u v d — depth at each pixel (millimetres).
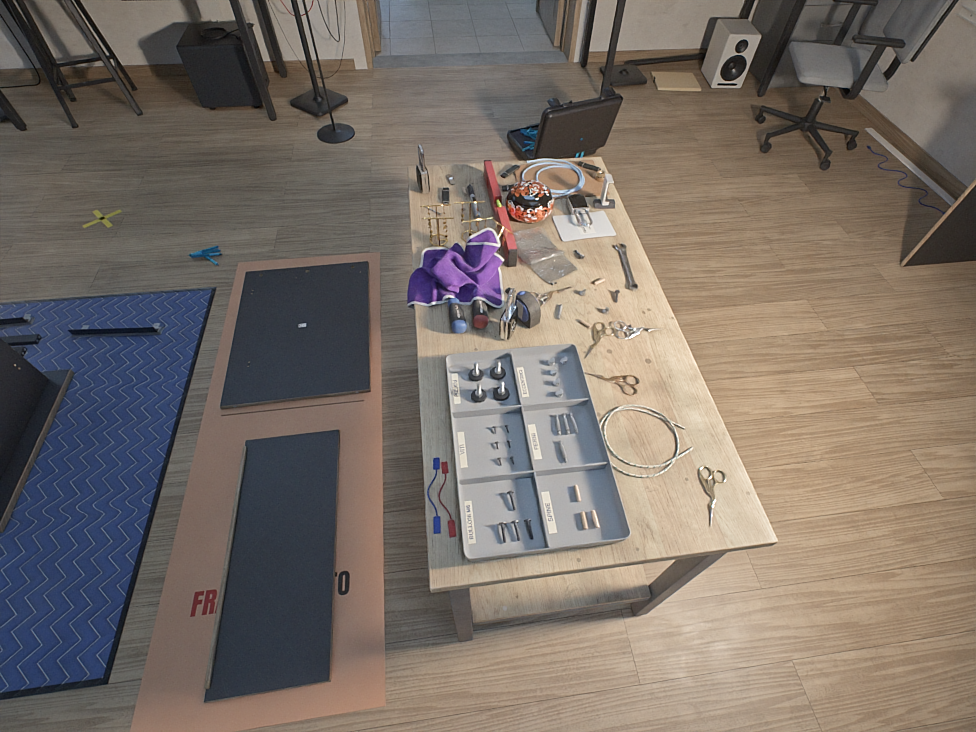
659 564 1570
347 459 1747
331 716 1318
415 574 1533
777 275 2374
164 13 3126
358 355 1995
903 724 1340
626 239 1340
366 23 3337
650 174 2846
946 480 1767
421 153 1338
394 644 1420
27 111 3071
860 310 2252
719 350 2092
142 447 1756
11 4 2538
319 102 3167
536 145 2644
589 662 1407
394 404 1893
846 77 2619
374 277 2285
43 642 1397
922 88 2930
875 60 2463
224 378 1934
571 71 3591
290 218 2529
